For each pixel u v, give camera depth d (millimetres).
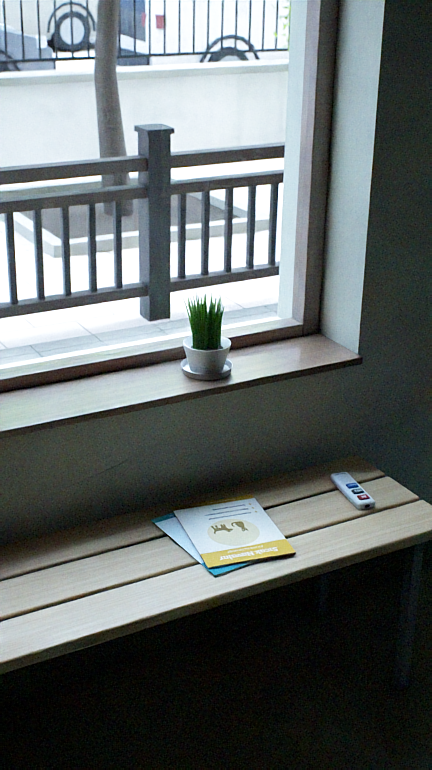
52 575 2281
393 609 2966
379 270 2687
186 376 2588
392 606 2979
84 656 2652
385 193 2611
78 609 2171
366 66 2513
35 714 2547
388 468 2954
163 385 2535
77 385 2525
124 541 2412
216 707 2583
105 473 2496
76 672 2658
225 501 2566
